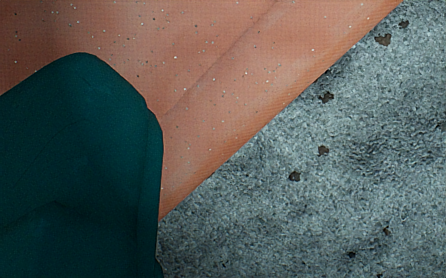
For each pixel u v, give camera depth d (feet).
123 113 0.392
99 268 0.335
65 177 0.365
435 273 3.154
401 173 3.070
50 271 0.318
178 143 1.145
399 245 3.130
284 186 3.083
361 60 2.983
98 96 0.390
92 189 0.360
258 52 1.121
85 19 1.125
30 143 0.388
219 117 1.140
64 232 0.332
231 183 3.081
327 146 3.050
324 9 1.106
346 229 3.117
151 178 0.389
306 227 3.116
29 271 0.317
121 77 0.408
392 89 3.004
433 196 3.088
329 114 3.024
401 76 2.994
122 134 0.385
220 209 3.103
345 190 3.085
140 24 1.124
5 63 1.139
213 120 1.140
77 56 0.412
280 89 1.139
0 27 1.130
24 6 1.124
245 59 1.124
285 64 1.126
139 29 1.125
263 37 1.119
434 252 3.135
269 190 3.086
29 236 0.328
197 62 1.131
